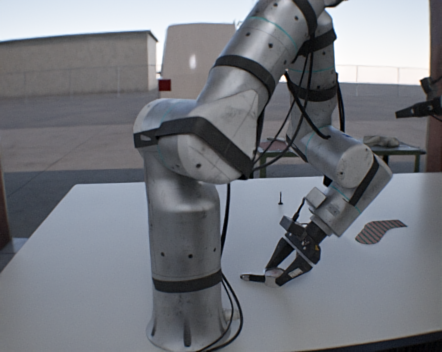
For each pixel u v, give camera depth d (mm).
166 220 710
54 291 960
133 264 1117
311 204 969
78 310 881
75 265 1104
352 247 1197
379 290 942
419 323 793
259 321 843
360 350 731
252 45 663
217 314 776
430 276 989
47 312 866
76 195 1773
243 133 646
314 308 883
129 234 1332
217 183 642
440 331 761
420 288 934
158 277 746
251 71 650
